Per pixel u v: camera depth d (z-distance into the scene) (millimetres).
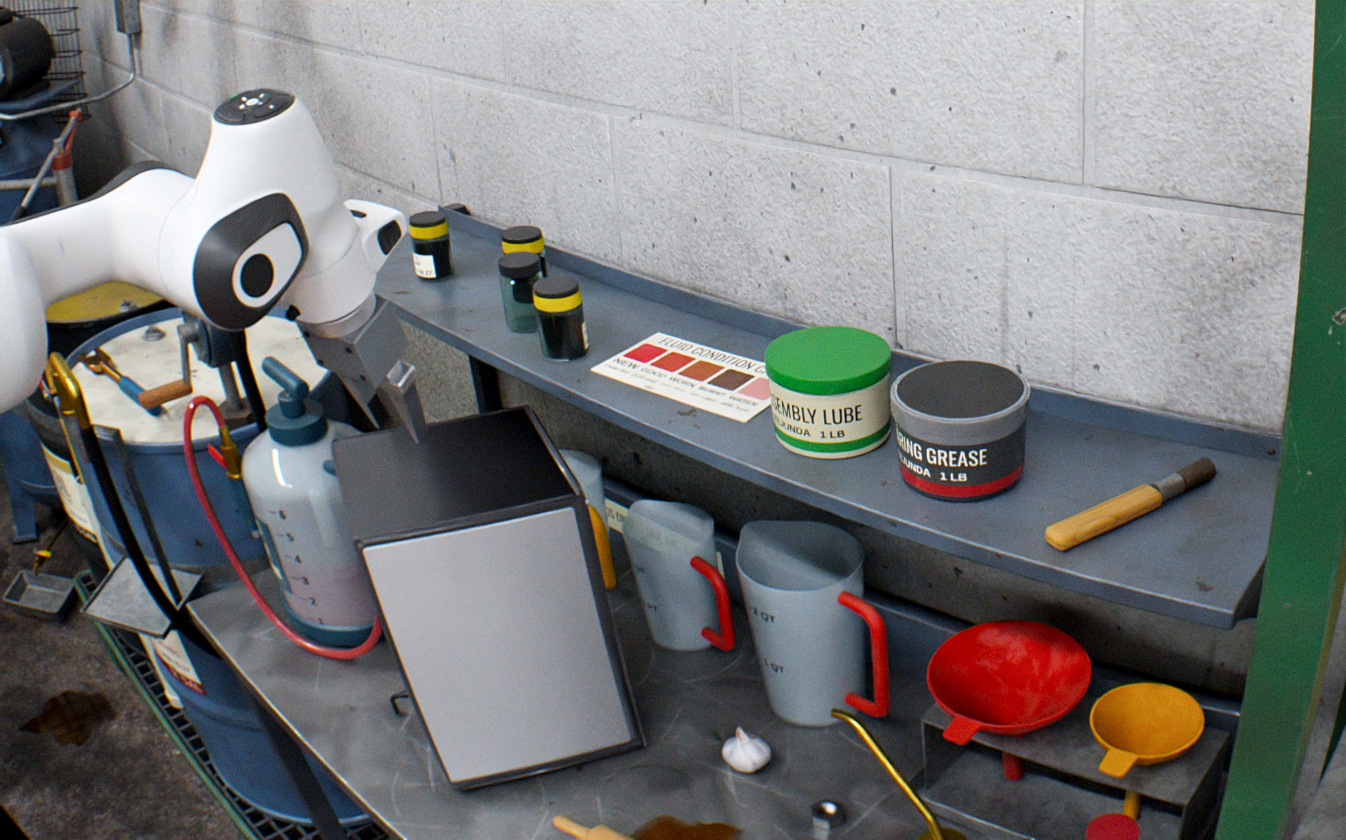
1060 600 1083
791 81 1160
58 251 573
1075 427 989
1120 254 997
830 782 983
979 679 997
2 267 454
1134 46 965
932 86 1074
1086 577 762
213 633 1032
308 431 1114
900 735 1065
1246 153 926
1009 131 1038
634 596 1299
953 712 900
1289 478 450
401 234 838
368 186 1670
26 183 1804
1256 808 477
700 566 1162
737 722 1073
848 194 1142
